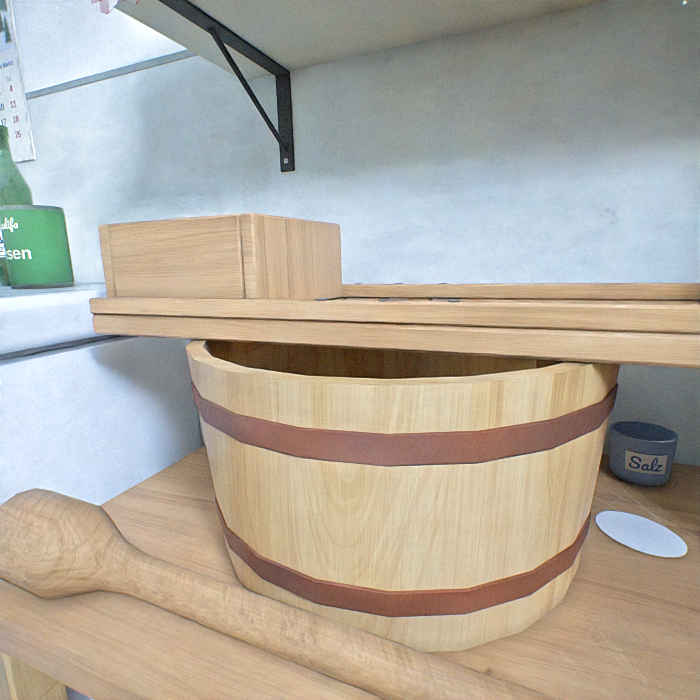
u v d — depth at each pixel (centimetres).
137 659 30.2
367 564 28.4
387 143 62.5
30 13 84.1
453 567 28.2
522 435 26.4
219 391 30.7
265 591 33.4
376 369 60.3
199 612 29.9
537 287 45.2
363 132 63.5
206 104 72.7
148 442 61.6
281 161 68.9
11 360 46.5
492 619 30.2
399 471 26.1
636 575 36.5
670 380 54.4
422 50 58.5
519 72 54.6
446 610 28.9
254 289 37.7
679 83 48.9
